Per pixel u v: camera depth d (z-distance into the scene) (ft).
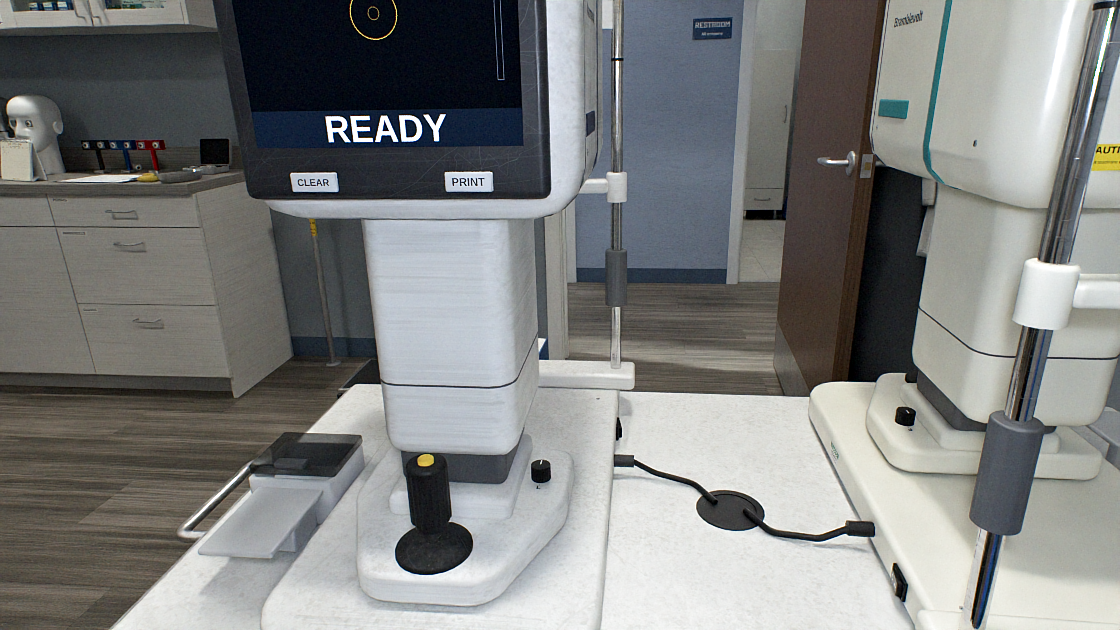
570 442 2.407
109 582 5.812
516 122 1.305
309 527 2.102
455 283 1.645
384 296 1.680
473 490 1.840
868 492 2.082
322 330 10.556
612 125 2.524
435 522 1.627
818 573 1.929
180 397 9.337
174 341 9.021
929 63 1.760
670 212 13.792
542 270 9.824
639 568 1.962
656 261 14.163
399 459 2.124
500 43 1.261
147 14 8.222
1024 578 1.713
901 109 1.934
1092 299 1.157
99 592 5.699
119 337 9.096
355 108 1.332
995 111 1.436
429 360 1.723
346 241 10.021
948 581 1.706
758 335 11.174
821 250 7.004
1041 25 1.327
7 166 8.793
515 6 1.237
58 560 6.108
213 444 8.054
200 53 9.352
